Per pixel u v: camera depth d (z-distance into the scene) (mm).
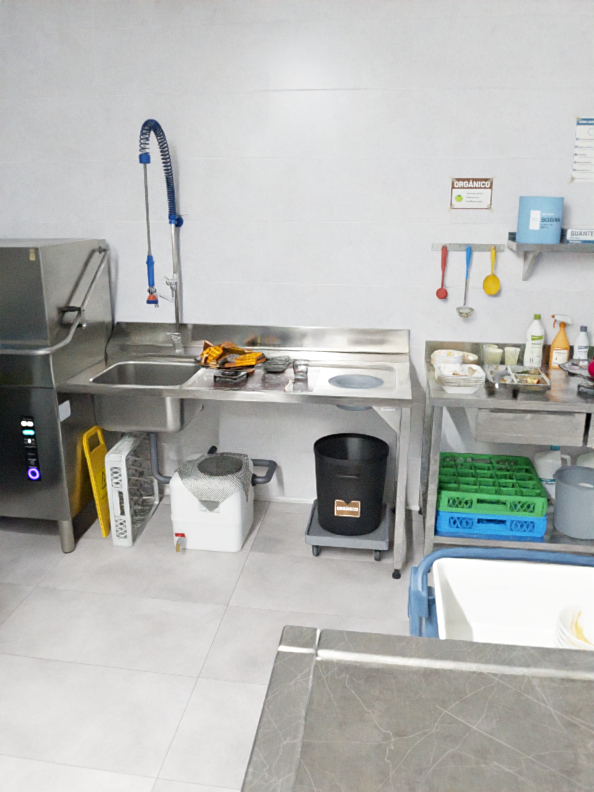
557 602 1276
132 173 3344
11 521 3489
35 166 3406
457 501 2959
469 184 3125
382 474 3053
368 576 2998
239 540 3190
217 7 3055
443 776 308
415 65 3008
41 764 1965
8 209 3495
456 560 1290
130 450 3168
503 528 2961
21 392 2947
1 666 2390
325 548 3241
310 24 3020
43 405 2949
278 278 3394
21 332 2860
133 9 3110
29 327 2847
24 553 3173
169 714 2177
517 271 3211
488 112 3021
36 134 3355
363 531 3085
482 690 364
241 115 3185
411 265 3277
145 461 3622
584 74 2914
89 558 3137
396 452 3492
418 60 3000
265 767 309
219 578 2980
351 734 334
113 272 3513
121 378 3366
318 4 2990
